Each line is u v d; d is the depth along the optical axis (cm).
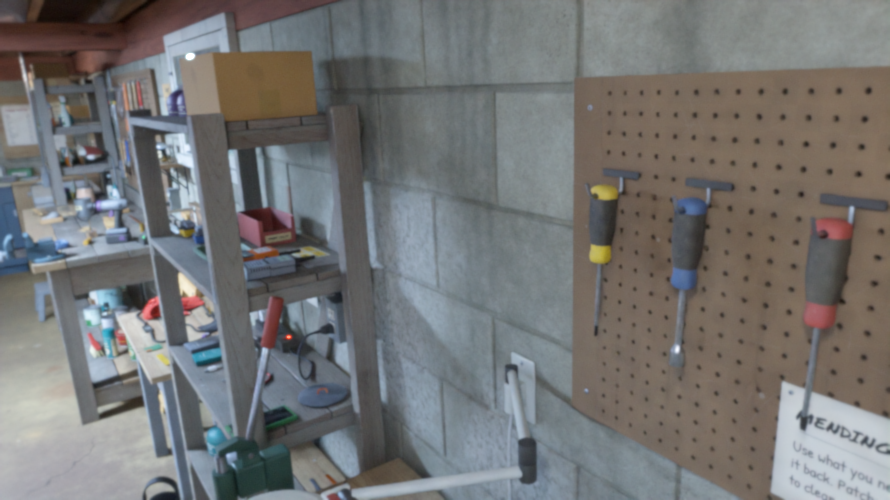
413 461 156.8
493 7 101.1
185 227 191.8
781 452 70.8
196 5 240.4
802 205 64.0
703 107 71.1
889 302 59.0
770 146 65.6
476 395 126.8
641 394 86.7
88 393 329.4
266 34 185.8
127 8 312.9
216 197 127.8
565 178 94.9
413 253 137.5
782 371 69.1
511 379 105.6
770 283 68.4
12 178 606.1
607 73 84.9
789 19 64.3
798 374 67.7
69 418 338.8
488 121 107.7
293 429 152.3
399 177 136.3
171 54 276.2
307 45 163.2
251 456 121.7
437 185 124.4
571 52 89.2
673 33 75.6
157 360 236.1
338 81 152.5
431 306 135.2
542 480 113.7
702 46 72.8
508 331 113.9
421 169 128.3
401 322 148.1
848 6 59.6
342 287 151.5
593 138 85.4
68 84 468.4
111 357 367.9
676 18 74.9
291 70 138.8
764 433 72.3
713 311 74.9
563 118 92.9
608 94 82.0
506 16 99.0
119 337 383.1
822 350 65.0
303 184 183.7
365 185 150.4
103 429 326.1
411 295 141.6
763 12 66.3
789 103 63.2
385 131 137.7
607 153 84.0
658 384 83.9
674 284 72.5
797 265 65.6
